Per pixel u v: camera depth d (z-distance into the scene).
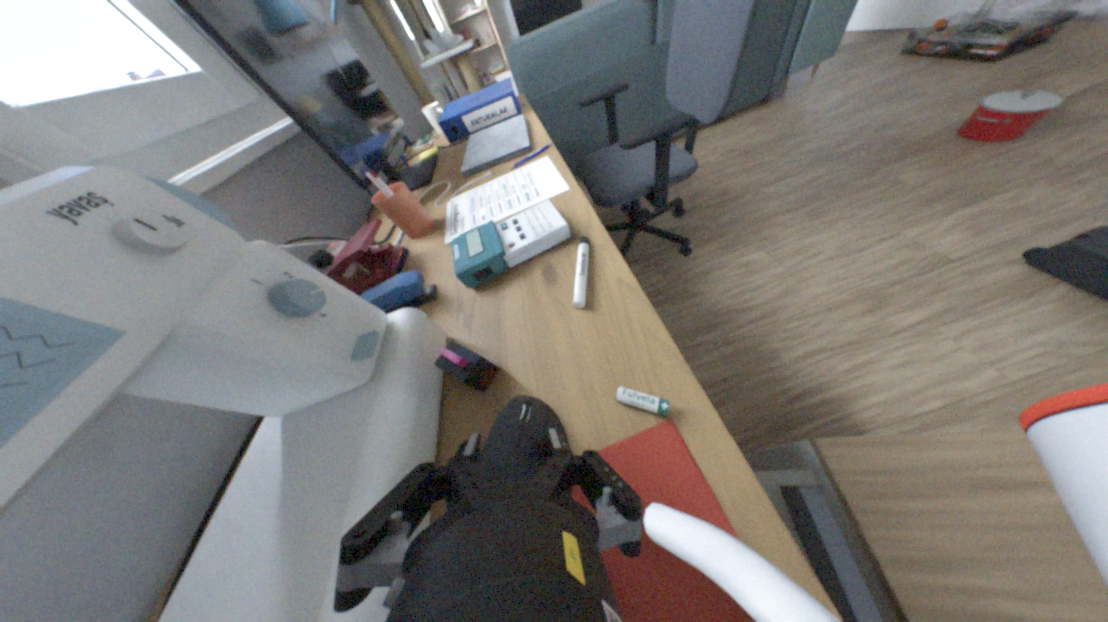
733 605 0.152
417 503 0.139
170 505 0.298
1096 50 1.321
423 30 1.621
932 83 1.532
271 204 0.534
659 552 0.174
